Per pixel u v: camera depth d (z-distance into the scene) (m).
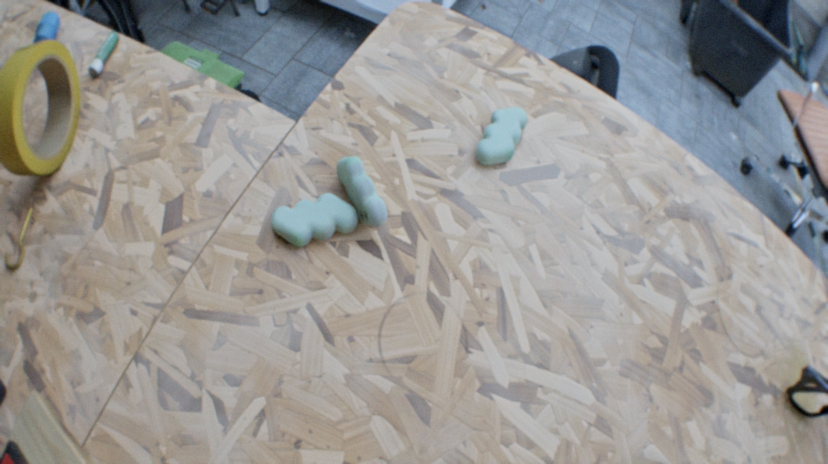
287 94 1.725
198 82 0.410
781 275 0.342
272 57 1.812
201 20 1.937
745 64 1.635
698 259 0.345
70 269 0.330
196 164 0.370
